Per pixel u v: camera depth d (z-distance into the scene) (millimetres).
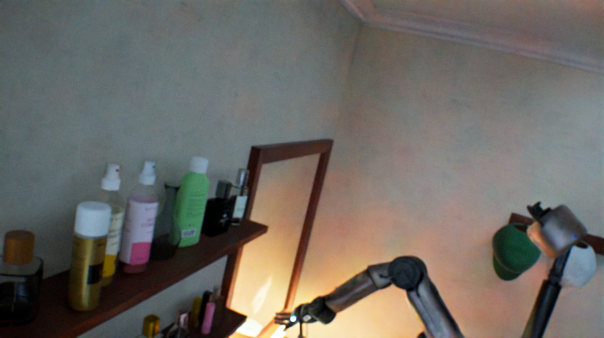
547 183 1724
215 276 1205
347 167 1970
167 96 800
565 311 1738
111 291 645
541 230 1084
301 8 1255
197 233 888
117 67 665
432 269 1893
